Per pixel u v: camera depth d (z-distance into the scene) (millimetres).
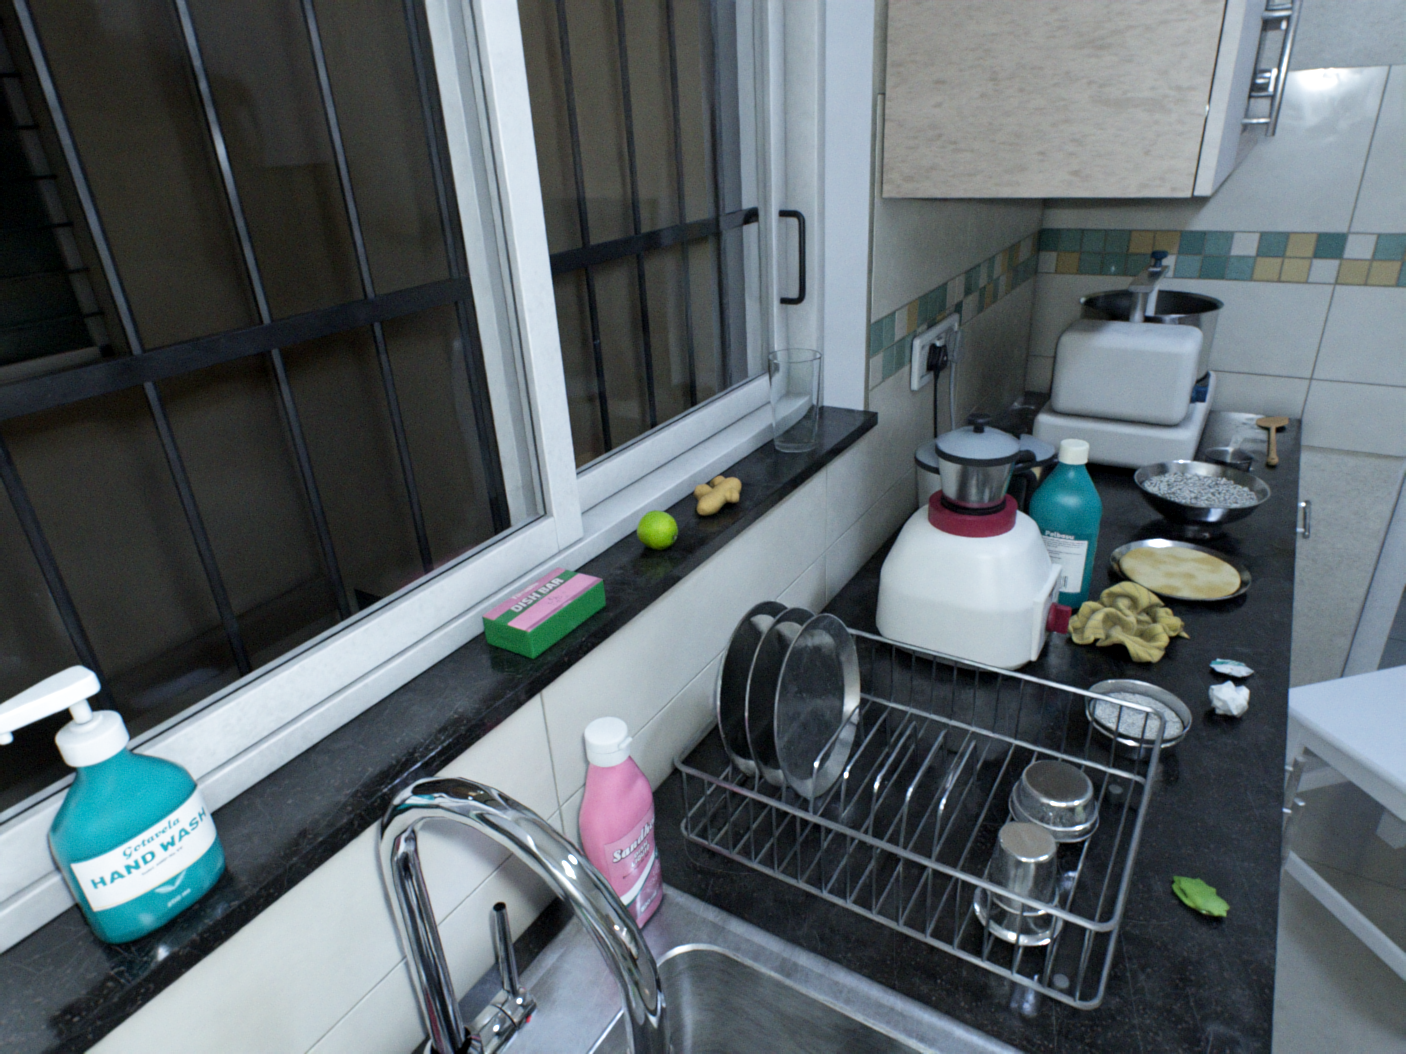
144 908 509
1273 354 1907
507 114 722
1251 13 1012
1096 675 1128
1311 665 2126
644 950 448
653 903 818
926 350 1457
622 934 440
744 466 1146
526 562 847
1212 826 889
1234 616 1234
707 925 811
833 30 1138
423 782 493
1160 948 767
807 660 918
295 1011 611
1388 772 1503
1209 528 1463
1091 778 960
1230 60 954
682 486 1054
